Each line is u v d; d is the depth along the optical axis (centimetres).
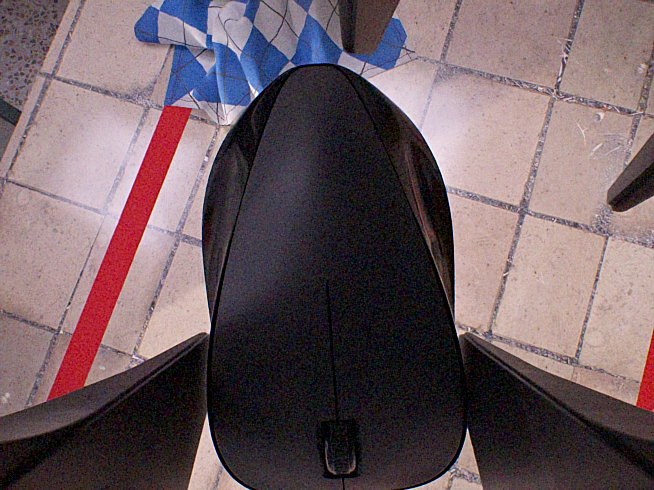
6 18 138.4
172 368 10.9
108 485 8.2
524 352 41.9
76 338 45.0
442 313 11.3
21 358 45.1
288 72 12.6
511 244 43.5
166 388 10.6
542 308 42.4
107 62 49.5
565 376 41.4
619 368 41.2
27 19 137.8
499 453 11.0
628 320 41.7
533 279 42.9
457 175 44.9
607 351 41.5
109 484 8.2
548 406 8.5
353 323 10.8
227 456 13.3
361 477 13.2
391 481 13.8
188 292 45.0
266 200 10.9
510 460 10.4
